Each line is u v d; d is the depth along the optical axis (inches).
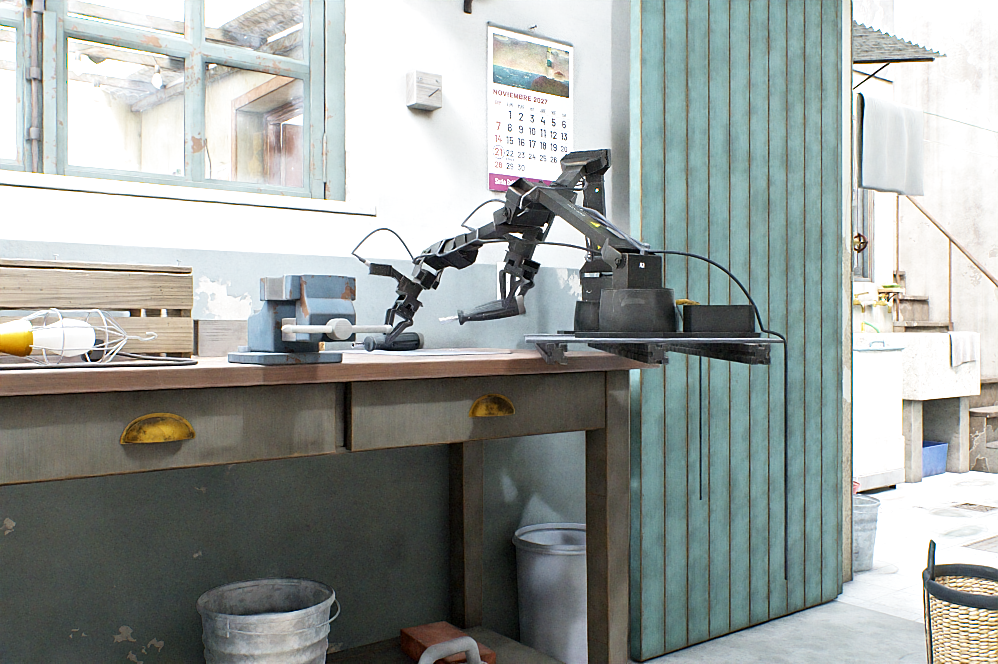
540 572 87.68
